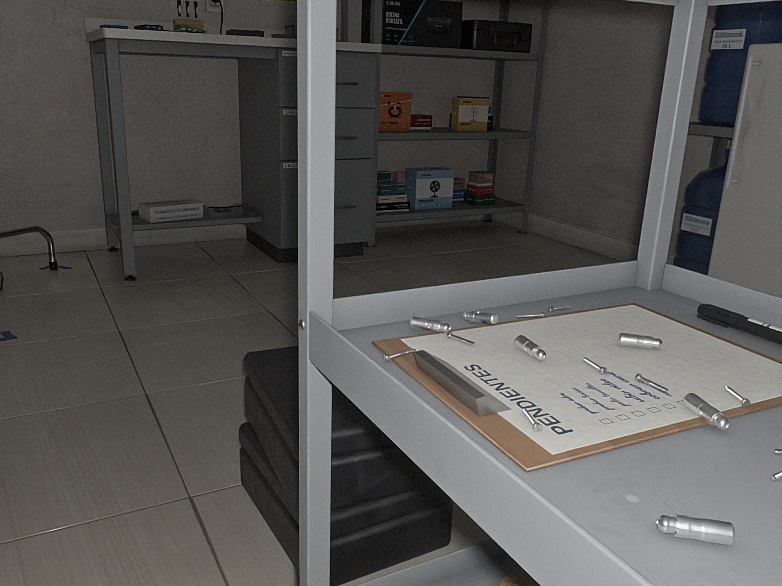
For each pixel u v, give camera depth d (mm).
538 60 3202
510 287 721
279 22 2959
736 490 405
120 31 2176
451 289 685
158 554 1077
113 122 2281
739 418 493
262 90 2656
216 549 1093
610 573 299
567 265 2875
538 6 3263
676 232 2712
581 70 3064
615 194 2969
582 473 417
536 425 457
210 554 1081
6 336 1913
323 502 659
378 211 3114
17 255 2722
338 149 2669
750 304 705
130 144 2814
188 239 3024
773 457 442
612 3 2868
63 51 2611
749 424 485
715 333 663
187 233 3015
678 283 781
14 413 1495
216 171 3011
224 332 2002
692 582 328
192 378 1695
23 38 2539
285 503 1047
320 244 580
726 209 1882
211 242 3045
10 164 2633
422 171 3164
